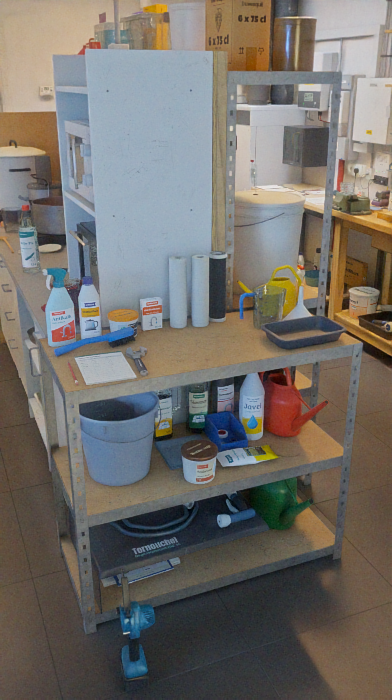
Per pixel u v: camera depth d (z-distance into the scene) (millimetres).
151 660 2101
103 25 3611
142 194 2217
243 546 2497
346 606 2315
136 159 2167
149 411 2265
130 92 2084
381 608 2307
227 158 2294
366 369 4193
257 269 2594
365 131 4775
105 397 1906
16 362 3889
